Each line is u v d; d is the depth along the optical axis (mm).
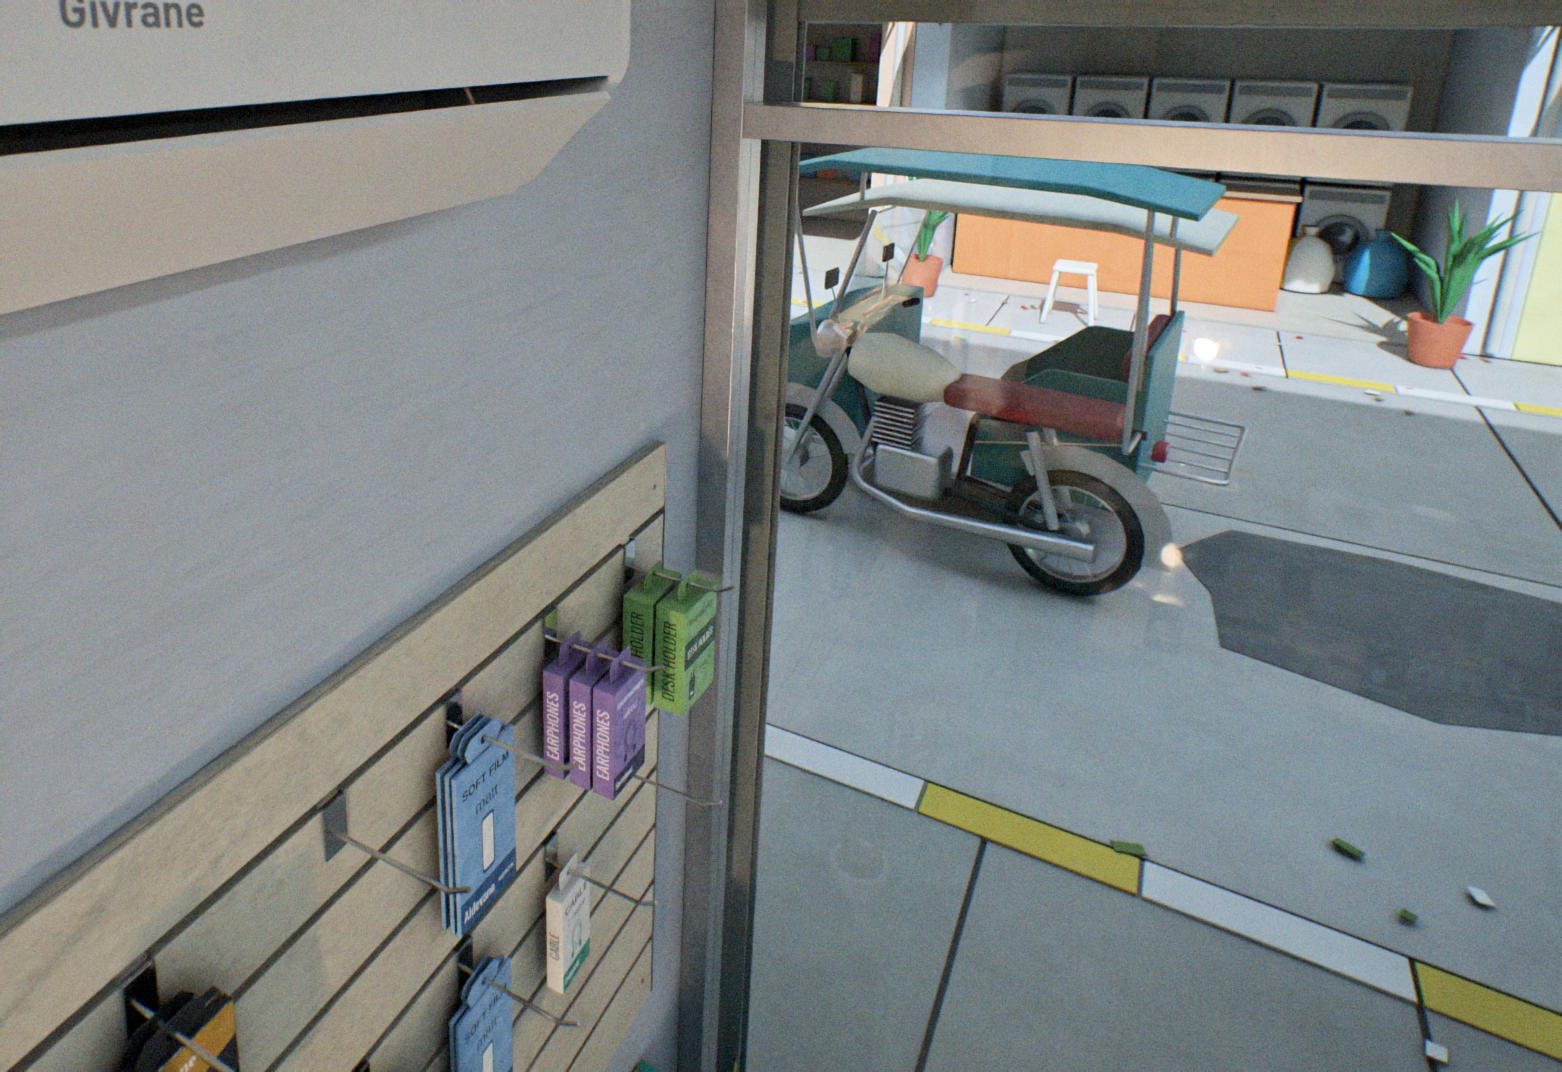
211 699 747
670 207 1296
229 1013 728
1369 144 1015
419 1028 1014
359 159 558
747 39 1322
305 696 827
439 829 965
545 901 1215
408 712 927
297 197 552
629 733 1104
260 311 738
